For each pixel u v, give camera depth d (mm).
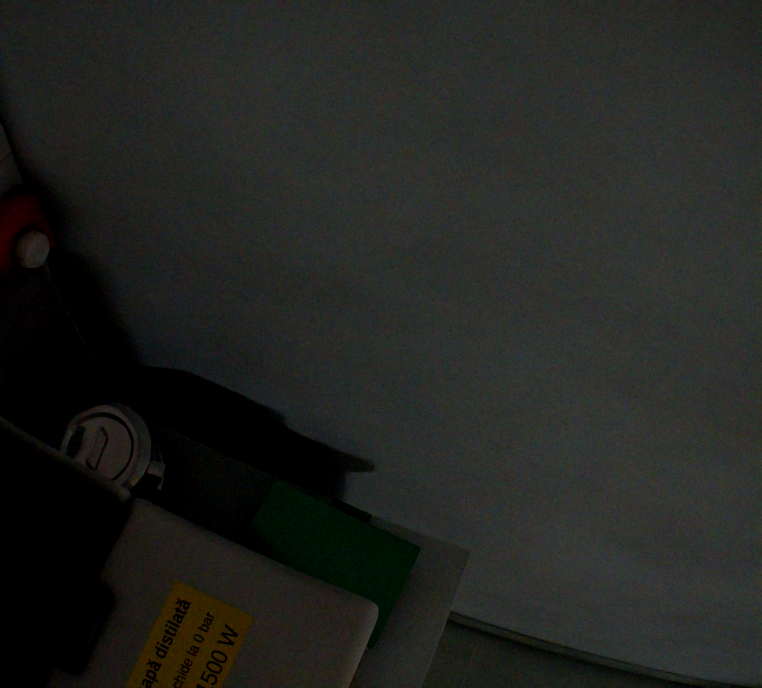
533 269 441
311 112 397
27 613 260
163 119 447
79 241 649
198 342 734
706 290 388
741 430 487
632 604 952
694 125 297
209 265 591
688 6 243
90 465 594
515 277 455
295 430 834
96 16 375
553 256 423
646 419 530
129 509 309
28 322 689
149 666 263
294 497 615
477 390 594
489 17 297
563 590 998
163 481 672
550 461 653
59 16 382
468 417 641
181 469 695
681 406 496
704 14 242
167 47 385
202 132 446
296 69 371
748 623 870
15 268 575
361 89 368
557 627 1226
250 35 358
